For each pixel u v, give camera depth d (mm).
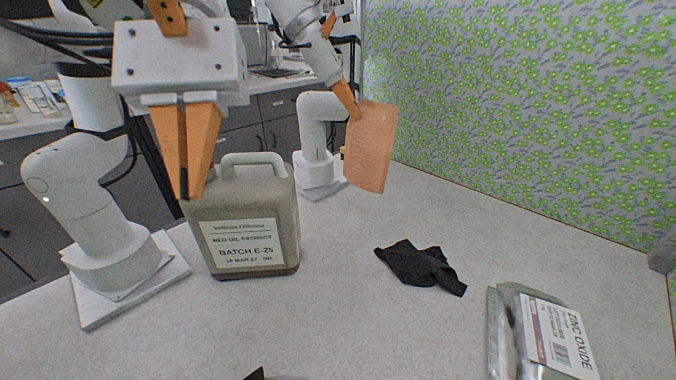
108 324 472
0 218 972
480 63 688
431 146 888
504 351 390
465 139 798
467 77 723
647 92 513
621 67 523
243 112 1462
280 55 2338
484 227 695
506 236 666
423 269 555
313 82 1677
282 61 2375
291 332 460
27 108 1092
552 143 652
